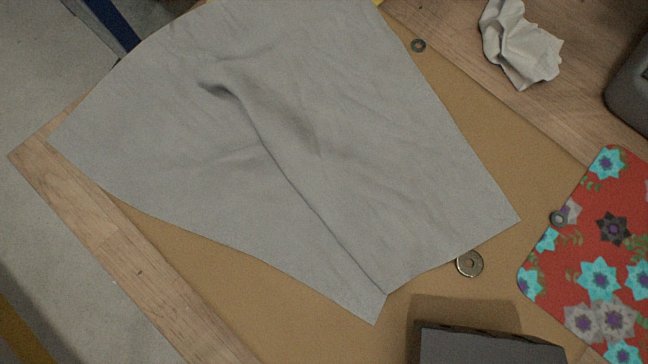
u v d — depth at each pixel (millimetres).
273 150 342
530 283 334
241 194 352
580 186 358
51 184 356
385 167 358
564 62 396
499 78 390
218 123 372
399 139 369
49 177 358
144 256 339
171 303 328
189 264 336
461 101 382
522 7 384
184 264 336
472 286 334
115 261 338
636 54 371
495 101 383
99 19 642
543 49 373
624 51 400
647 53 349
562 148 369
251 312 326
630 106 355
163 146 365
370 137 370
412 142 369
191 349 319
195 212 348
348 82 385
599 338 322
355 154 359
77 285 1177
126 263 337
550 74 374
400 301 330
